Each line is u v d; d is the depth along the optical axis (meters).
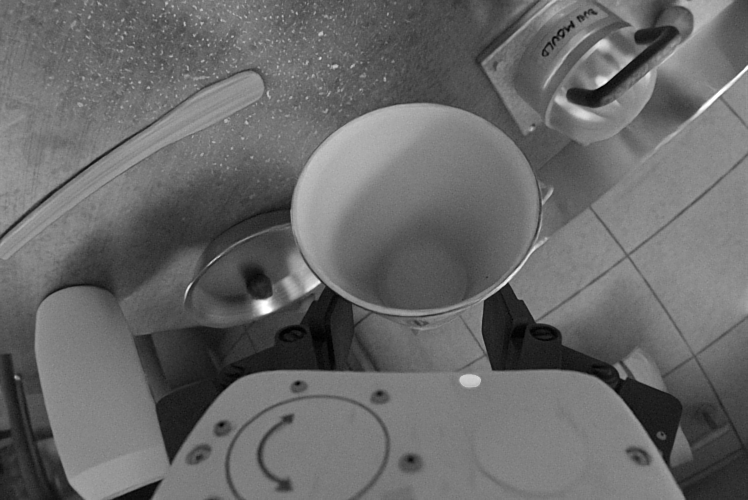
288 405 0.067
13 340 0.166
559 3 0.198
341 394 0.071
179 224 0.204
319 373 0.079
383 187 0.161
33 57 0.075
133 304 0.237
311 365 0.092
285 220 0.246
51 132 0.102
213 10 0.110
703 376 0.421
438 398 0.069
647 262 0.471
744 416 0.379
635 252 0.480
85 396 0.144
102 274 0.189
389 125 0.134
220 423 0.059
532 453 0.052
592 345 0.516
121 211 0.163
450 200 0.168
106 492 0.128
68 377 0.144
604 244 0.505
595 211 0.511
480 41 0.214
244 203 0.228
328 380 0.076
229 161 0.189
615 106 0.212
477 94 0.270
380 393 0.069
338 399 0.069
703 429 0.414
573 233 0.530
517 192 0.123
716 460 0.397
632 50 0.191
